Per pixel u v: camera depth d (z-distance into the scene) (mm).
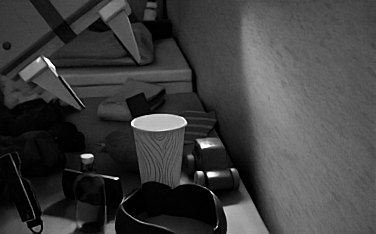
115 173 1076
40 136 1083
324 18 650
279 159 857
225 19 1193
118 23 531
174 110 1408
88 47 1768
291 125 791
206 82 1468
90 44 1805
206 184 979
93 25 2087
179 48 1985
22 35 518
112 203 948
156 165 952
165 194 907
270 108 891
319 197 696
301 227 770
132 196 867
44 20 518
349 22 583
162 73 1585
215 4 1293
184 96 1513
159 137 935
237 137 1137
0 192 895
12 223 907
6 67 517
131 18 2011
